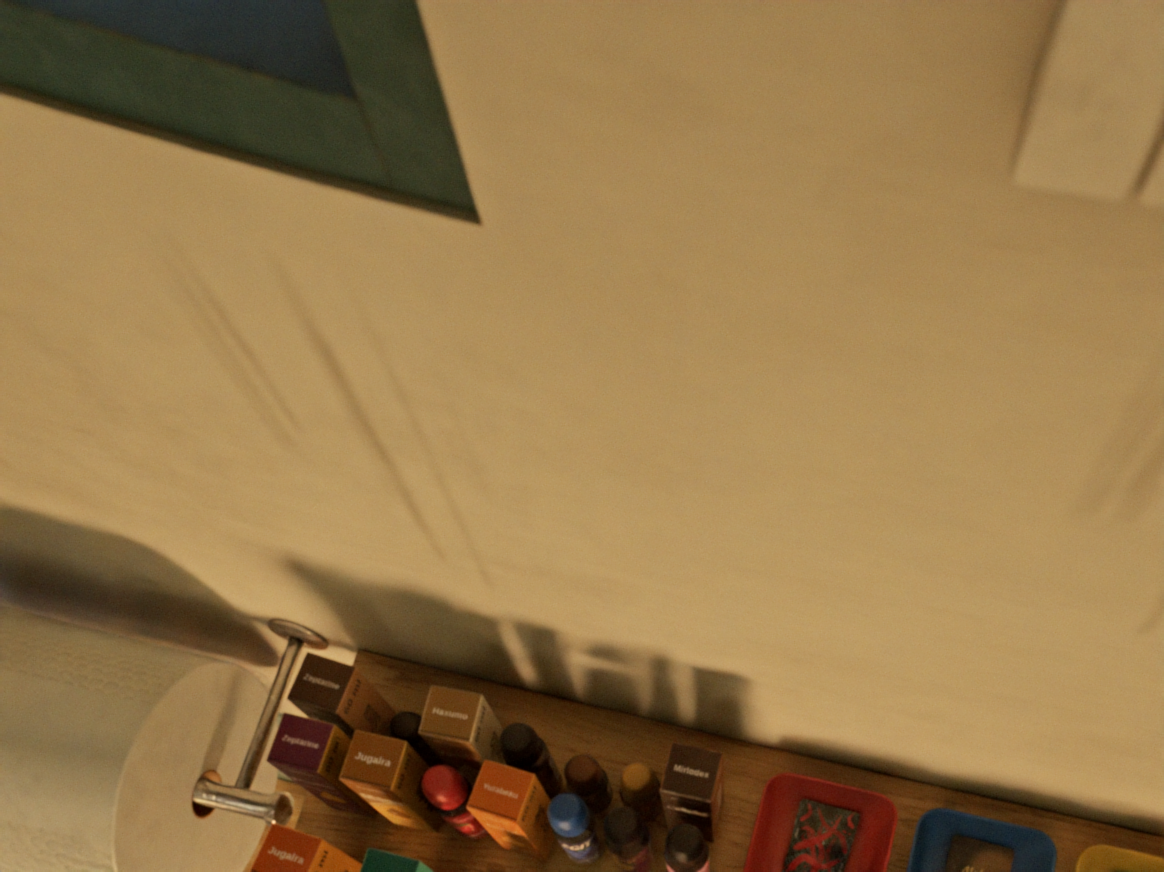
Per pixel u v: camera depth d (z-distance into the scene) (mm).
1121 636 582
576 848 808
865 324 409
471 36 344
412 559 714
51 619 885
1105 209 343
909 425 457
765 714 822
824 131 340
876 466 488
